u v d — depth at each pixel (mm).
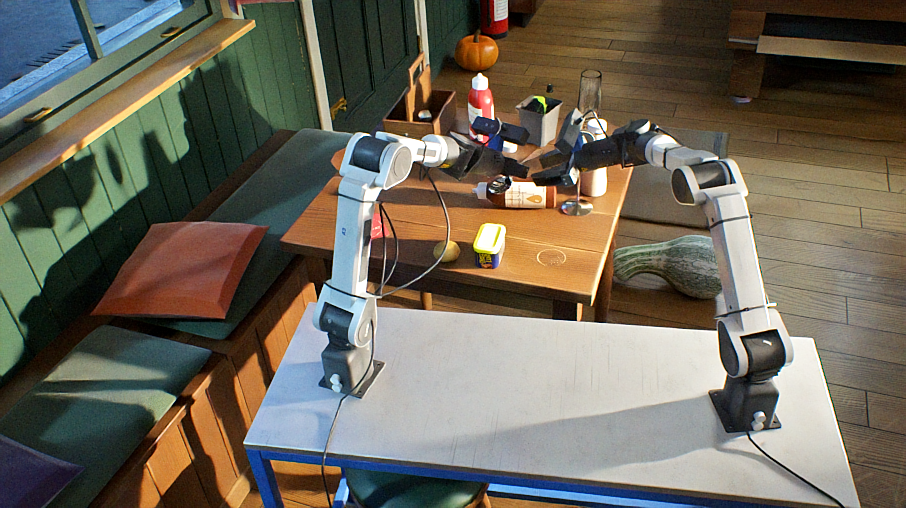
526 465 1215
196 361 1767
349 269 1265
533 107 1983
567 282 1557
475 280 1602
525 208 1774
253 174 2392
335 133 2589
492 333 1456
